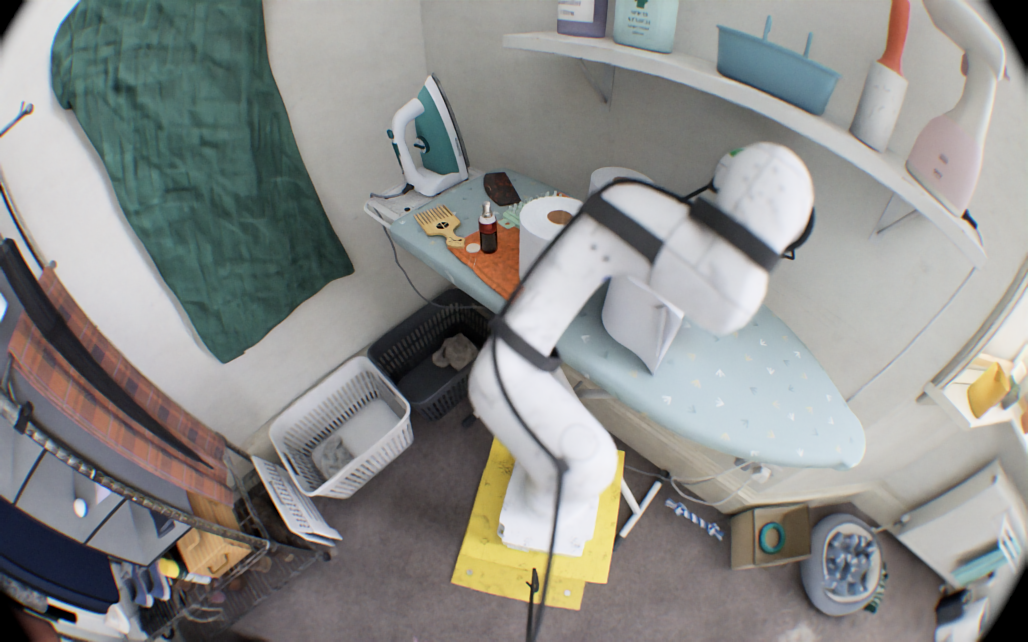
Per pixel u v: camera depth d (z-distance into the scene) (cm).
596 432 28.5
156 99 33.9
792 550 83.9
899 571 60.1
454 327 161.7
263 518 87.8
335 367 120.9
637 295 41.8
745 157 21.2
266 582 85.7
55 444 17.9
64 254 32.9
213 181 53.0
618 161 65.1
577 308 33.8
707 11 34.7
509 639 80.8
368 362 120.2
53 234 28.7
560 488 25.3
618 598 87.9
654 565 94.0
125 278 49.5
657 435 107.0
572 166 74.0
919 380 35.0
